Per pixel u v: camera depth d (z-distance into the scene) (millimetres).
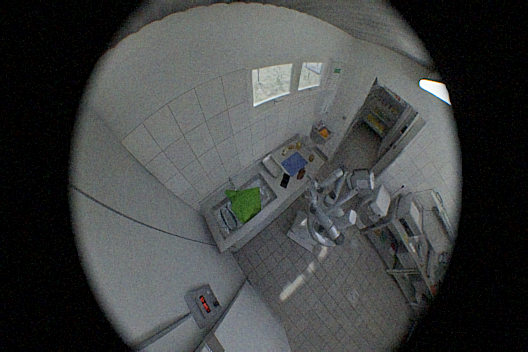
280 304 1533
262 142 1452
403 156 1171
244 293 1034
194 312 381
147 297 230
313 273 1753
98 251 129
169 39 305
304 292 1611
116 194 297
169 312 276
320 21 637
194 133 795
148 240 405
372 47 835
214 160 1121
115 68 191
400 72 706
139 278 246
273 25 547
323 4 326
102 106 223
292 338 1228
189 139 794
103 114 246
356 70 1243
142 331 127
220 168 1254
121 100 300
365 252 1822
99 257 125
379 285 1449
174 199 942
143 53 259
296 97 1306
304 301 1537
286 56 800
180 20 270
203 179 1174
